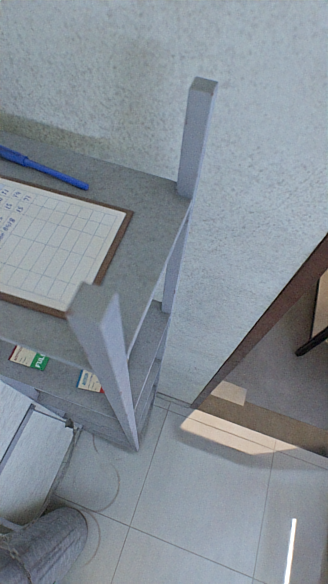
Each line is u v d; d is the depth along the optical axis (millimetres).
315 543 1597
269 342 2085
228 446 1781
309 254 525
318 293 2005
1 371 643
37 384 636
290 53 310
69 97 430
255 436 1814
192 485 1684
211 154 431
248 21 300
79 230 372
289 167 409
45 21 360
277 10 287
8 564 728
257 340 842
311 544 1594
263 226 507
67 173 420
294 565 1552
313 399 1929
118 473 1690
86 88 411
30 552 852
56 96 435
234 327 832
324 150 376
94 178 418
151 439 1776
